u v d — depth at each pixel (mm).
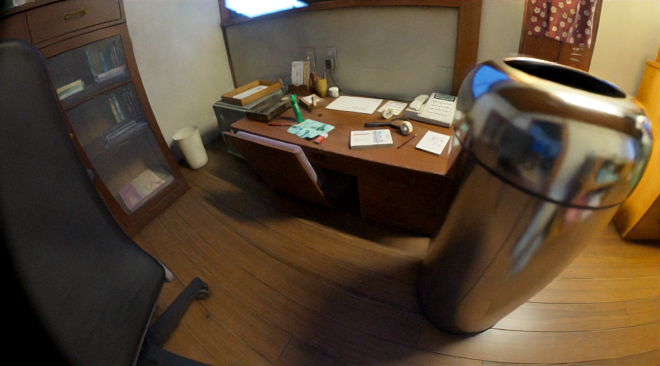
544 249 239
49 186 115
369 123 971
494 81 271
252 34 1447
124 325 159
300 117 1015
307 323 556
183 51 1221
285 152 699
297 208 1040
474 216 311
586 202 184
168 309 393
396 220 919
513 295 316
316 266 765
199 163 1271
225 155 1430
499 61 325
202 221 888
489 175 270
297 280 701
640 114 166
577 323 435
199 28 1301
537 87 223
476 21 949
